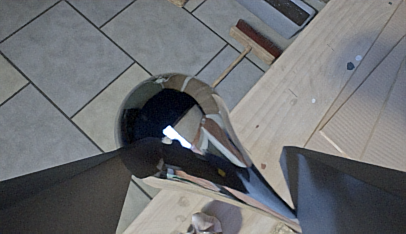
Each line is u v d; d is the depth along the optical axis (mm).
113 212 87
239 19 1351
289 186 100
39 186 53
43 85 1226
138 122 74
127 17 1388
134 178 1127
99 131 1179
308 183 81
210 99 81
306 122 350
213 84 1255
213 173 76
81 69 1269
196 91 79
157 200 303
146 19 1394
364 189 52
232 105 1276
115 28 1360
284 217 89
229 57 1361
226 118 84
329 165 67
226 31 1412
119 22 1373
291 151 96
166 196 305
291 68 375
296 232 304
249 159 85
